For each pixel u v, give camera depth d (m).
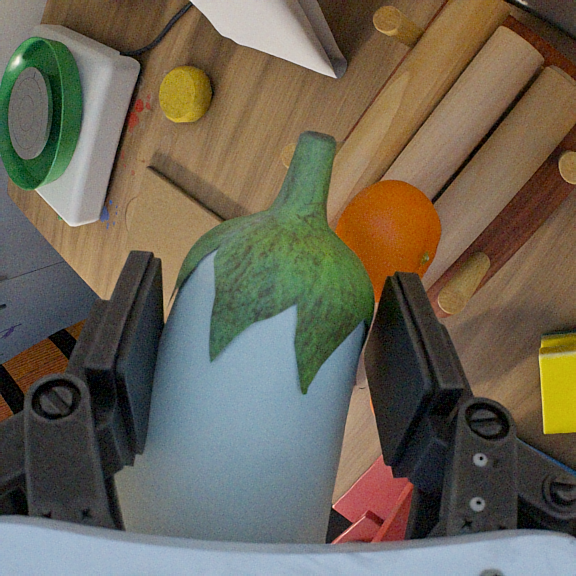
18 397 0.810
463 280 0.203
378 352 0.116
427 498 0.089
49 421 0.067
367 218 0.175
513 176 0.185
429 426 0.085
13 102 0.494
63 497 0.057
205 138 0.462
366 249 0.175
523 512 0.075
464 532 0.060
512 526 0.061
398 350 0.101
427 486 0.088
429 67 0.187
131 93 0.481
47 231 0.675
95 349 0.078
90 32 0.511
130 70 0.456
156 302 0.106
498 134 0.185
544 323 0.342
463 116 0.186
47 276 1.143
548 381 0.310
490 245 0.246
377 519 0.384
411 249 0.175
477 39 0.176
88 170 0.501
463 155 0.198
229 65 0.422
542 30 0.275
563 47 0.272
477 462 0.071
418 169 0.204
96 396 0.079
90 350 0.078
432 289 0.272
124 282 0.094
